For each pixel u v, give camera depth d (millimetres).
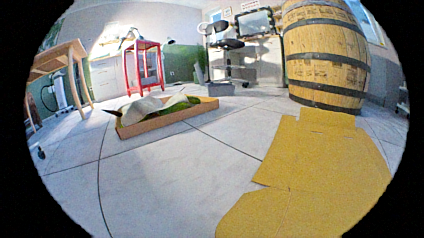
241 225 69
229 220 78
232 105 621
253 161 215
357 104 313
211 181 172
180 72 2496
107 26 991
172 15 1771
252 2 1230
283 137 284
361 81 250
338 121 285
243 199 115
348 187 70
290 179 147
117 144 270
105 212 56
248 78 2093
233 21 1633
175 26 1963
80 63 551
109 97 1341
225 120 433
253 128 358
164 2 1439
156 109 378
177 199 129
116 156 216
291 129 321
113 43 1286
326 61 340
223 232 59
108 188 113
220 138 314
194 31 2315
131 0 919
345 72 289
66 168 95
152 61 1847
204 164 217
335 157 160
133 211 85
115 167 177
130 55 1324
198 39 2477
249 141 290
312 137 260
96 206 57
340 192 72
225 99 766
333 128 278
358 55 198
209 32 1122
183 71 2536
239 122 409
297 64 512
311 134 275
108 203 79
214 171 196
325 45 302
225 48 1296
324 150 195
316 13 230
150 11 1402
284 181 145
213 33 1080
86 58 1009
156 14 1532
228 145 282
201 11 2149
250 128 359
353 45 190
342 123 272
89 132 327
